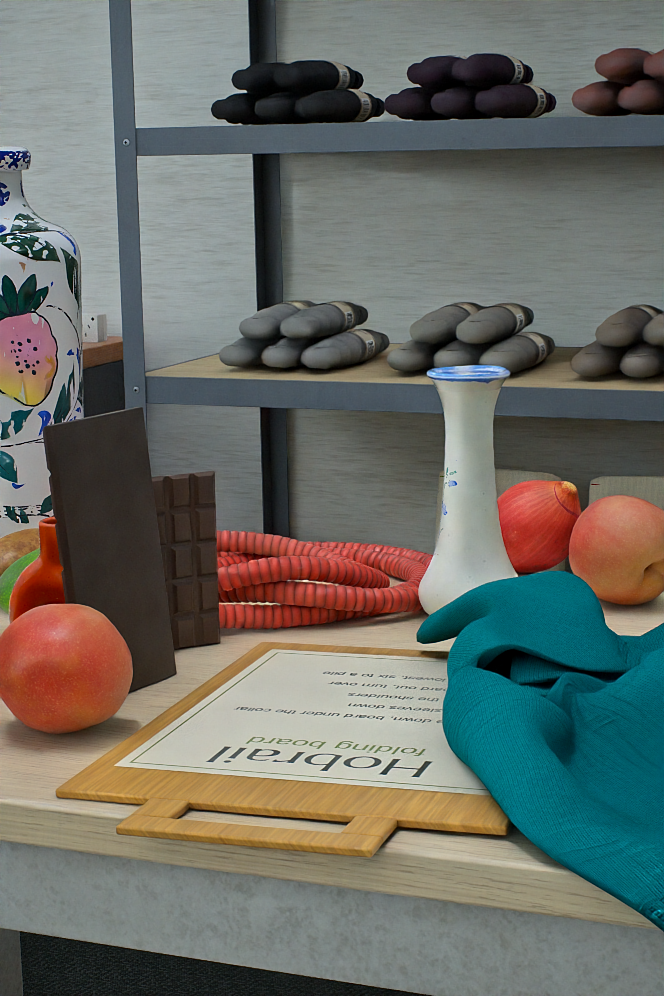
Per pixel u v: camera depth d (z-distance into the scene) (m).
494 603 1.175
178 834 0.951
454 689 1.070
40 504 1.527
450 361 2.725
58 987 2.884
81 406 1.564
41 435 1.518
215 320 3.368
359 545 1.557
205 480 1.301
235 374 2.844
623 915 0.899
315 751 1.068
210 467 3.422
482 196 3.144
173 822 0.964
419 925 0.987
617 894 0.881
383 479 3.299
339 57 3.195
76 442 1.175
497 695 1.028
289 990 2.857
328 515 3.351
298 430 3.344
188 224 3.355
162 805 0.990
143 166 3.368
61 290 1.515
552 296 3.129
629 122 2.507
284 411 3.325
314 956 1.014
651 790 0.992
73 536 1.170
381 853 0.941
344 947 1.006
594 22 3.024
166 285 3.392
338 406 2.735
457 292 3.189
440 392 1.332
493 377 1.314
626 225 3.062
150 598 1.230
